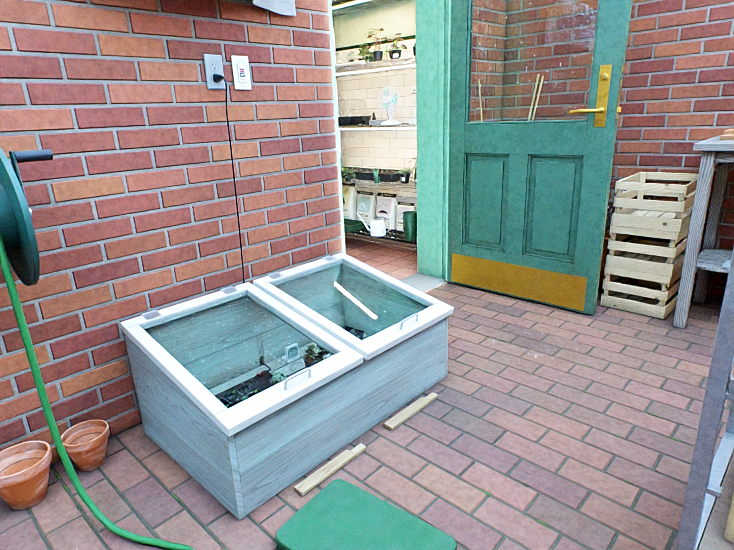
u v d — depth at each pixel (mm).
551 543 1247
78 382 1625
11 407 1500
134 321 1625
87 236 1561
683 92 2548
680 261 2481
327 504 1351
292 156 2080
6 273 1155
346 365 1526
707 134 2524
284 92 1992
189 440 1464
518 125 2540
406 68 3653
